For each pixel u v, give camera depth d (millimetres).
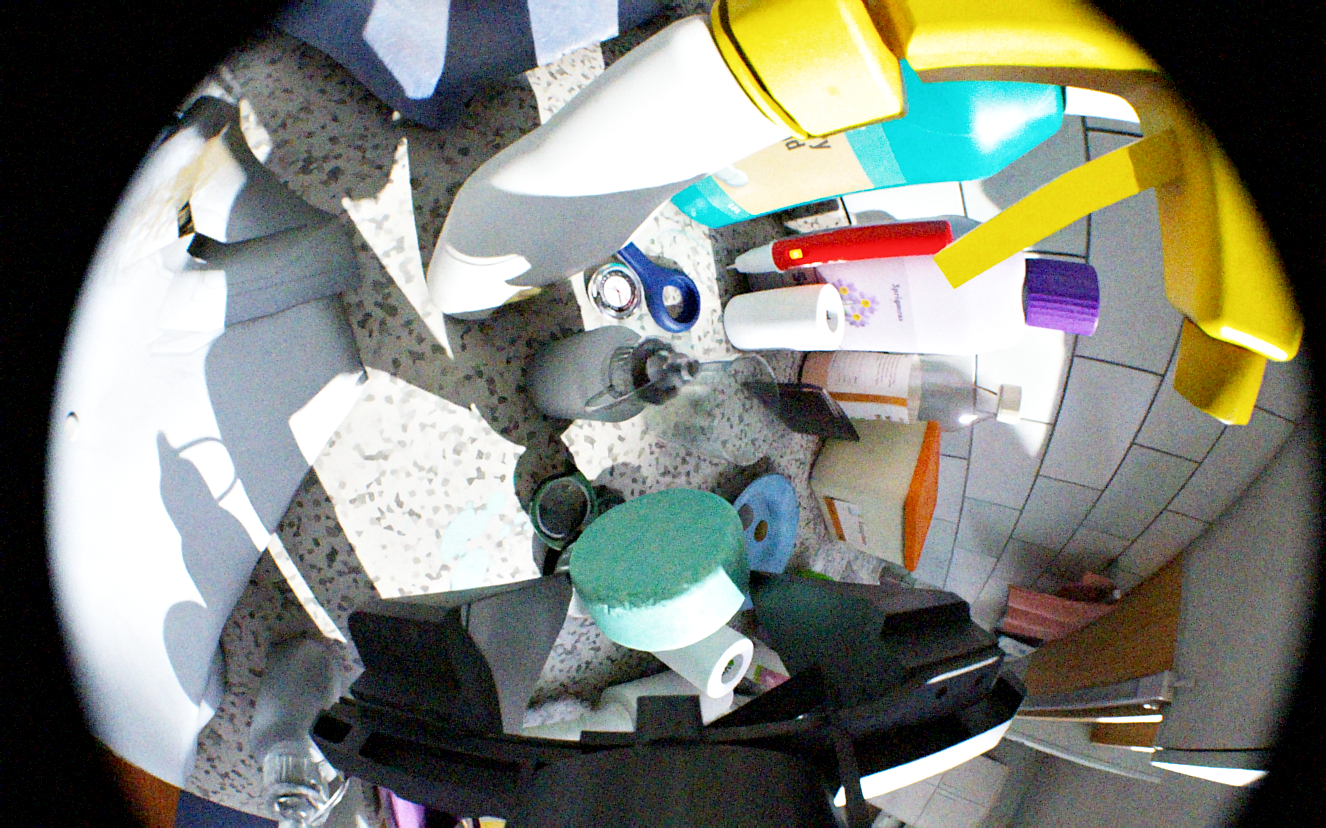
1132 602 308
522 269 82
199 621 54
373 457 117
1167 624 194
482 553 161
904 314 192
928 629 67
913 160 98
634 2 86
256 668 79
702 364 239
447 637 60
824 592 89
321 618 106
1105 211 87
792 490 322
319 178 61
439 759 54
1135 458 201
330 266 79
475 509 155
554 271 90
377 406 113
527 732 169
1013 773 1966
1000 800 1892
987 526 489
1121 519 265
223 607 63
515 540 174
